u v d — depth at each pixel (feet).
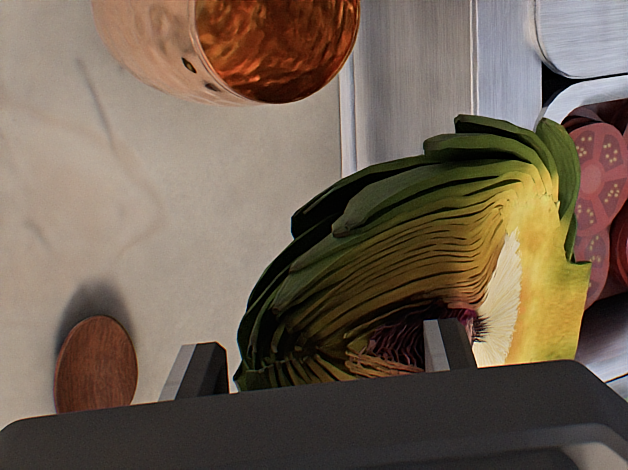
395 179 0.843
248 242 2.024
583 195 2.116
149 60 1.616
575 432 0.601
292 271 0.783
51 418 0.636
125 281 1.899
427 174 0.850
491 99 1.891
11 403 1.817
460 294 0.900
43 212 1.807
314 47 1.768
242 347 0.827
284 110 2.035
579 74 1.973
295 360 0.772
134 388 1.896
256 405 0.636
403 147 2.053
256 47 1.884
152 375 1.948
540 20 1.905
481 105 1.880
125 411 0.638
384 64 2.069
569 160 0.988
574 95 1.985
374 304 0.822
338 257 0.787
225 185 1.984
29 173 1.787
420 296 0.867
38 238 1.807
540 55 1.937
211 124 1.954
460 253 0.888
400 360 0.866
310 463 0.585
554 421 0.607
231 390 2.041
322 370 0.793
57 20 1.783
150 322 1.934
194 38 1.520
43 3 1.768
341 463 0.585
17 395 1.821
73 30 1.799
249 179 2.010
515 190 0.928
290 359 0.772
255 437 0.604
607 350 2.142
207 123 1.950
